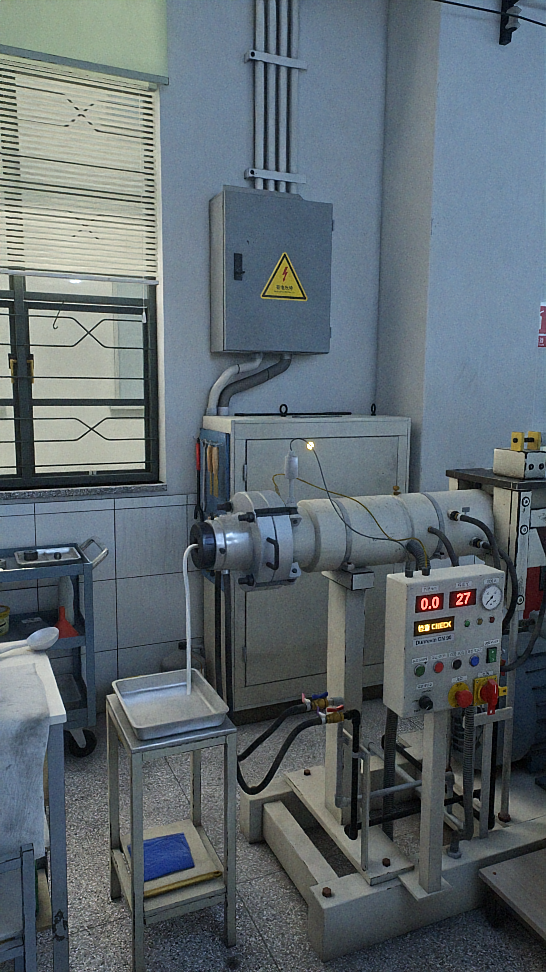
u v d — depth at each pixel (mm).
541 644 2311
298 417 2805
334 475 2846
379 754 2348
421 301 2940
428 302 2906
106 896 1924
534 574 3509
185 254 2859
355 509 1836
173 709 1764
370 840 1905
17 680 1501
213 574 1758
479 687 1640
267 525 1684
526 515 1905
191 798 1978
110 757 1854
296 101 2913
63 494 2770
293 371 3119
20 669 1558
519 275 3071
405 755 2343
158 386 2986
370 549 1834
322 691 2967
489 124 2905
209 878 1748
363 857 1792
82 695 2742
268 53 2832
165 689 1878
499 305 3050
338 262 3135
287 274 2854
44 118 2622
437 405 2992
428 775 1699
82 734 2596
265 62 2886
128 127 2736
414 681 1577
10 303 2766
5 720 1317
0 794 1325
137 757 1588
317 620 2907
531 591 3517
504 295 3053
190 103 2789
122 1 2615
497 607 1645
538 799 2143
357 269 3178
